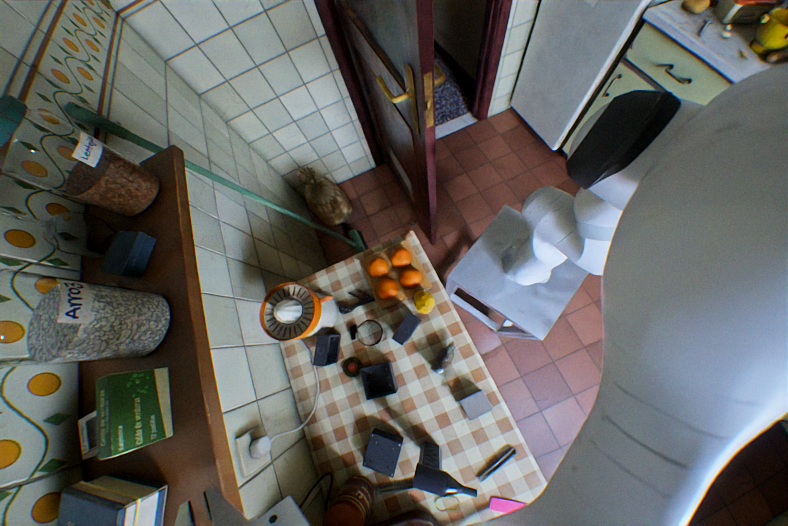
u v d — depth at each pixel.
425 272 0.742
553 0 1.079
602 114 0.209
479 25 1.505
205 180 0.768
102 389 0.222
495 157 1.696
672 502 0.108
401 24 0.471
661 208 0.105
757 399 0.089
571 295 0.785
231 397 0.504
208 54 0.873
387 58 0.697
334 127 1.387
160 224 0.355
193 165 0.638
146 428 0.235
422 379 0.653
